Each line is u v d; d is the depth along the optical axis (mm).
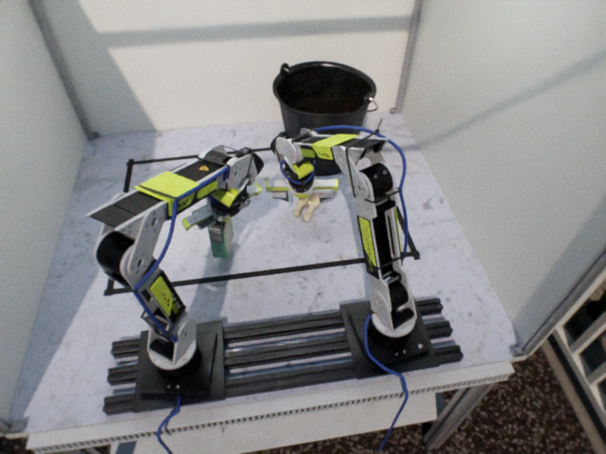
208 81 1454
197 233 1233
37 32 1204
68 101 1382
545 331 907
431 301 1059
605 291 1794
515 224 999
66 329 1022
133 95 1445
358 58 1481
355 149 738
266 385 912
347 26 1391
